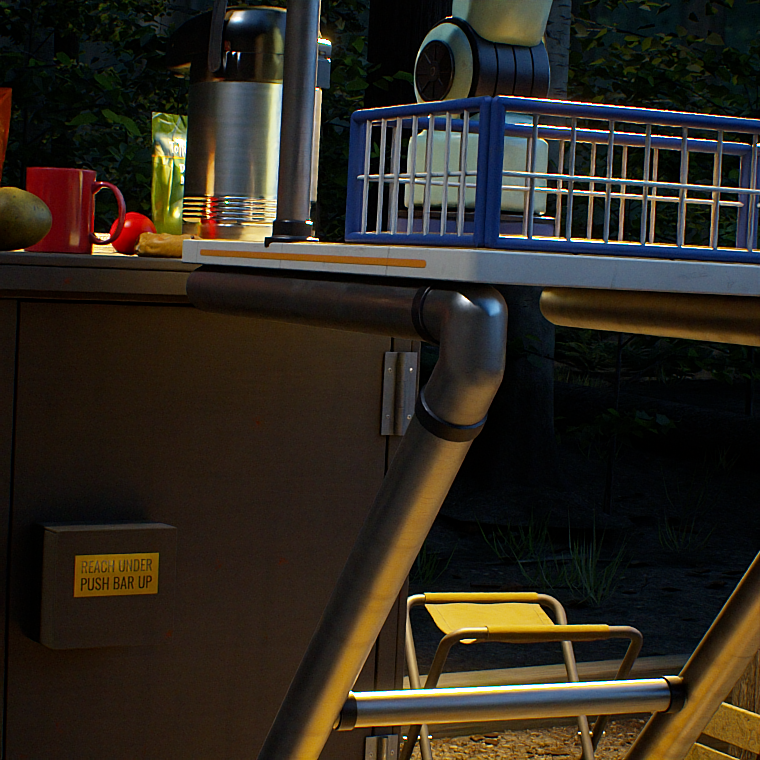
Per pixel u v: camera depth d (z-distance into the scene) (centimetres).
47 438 226.0
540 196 218.7
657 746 210.2
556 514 686.8
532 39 217.3
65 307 226.0
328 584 247.0
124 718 233.7
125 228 245.6
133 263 226.0
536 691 198.9
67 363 226.6
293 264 189.6
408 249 166.4
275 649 243.7
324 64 251.1
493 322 158.7
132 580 225.4
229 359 237.5
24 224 226.4
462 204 162.7
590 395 842.6
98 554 223.0
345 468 247.0
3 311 222.0
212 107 249.4
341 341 245.3
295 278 190.8
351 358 246.3
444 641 314.7
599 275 161.6
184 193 254.7
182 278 229.4
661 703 204.1
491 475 707.6
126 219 246.2
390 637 252.2
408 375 250.4
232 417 238.2
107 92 575.3
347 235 183.2
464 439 163.0
